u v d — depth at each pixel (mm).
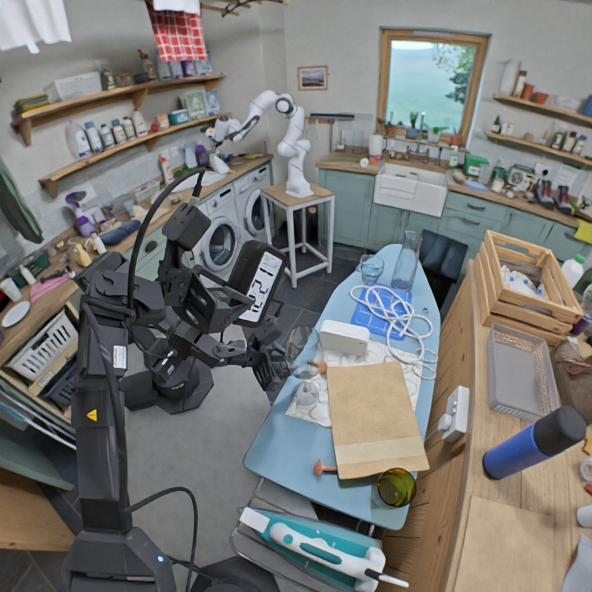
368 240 2407
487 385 646
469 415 619
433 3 1203
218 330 311
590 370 495
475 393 635
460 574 355
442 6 1193
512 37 1128
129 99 1441
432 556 485
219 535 492
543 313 711
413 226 2111
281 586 415
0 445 931
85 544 155
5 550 888
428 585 427
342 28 1587
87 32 980
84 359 187
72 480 1234
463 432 603
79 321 217
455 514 464
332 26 1600
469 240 1933
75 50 983
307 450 565
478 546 385
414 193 1882
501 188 1578
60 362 1100
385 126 2013
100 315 220
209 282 2139
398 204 2010
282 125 2310
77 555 151
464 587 337
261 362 579
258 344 550
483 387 644
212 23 1556
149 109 1617
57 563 900
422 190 1834
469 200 1723
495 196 1574
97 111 1287
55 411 1105
